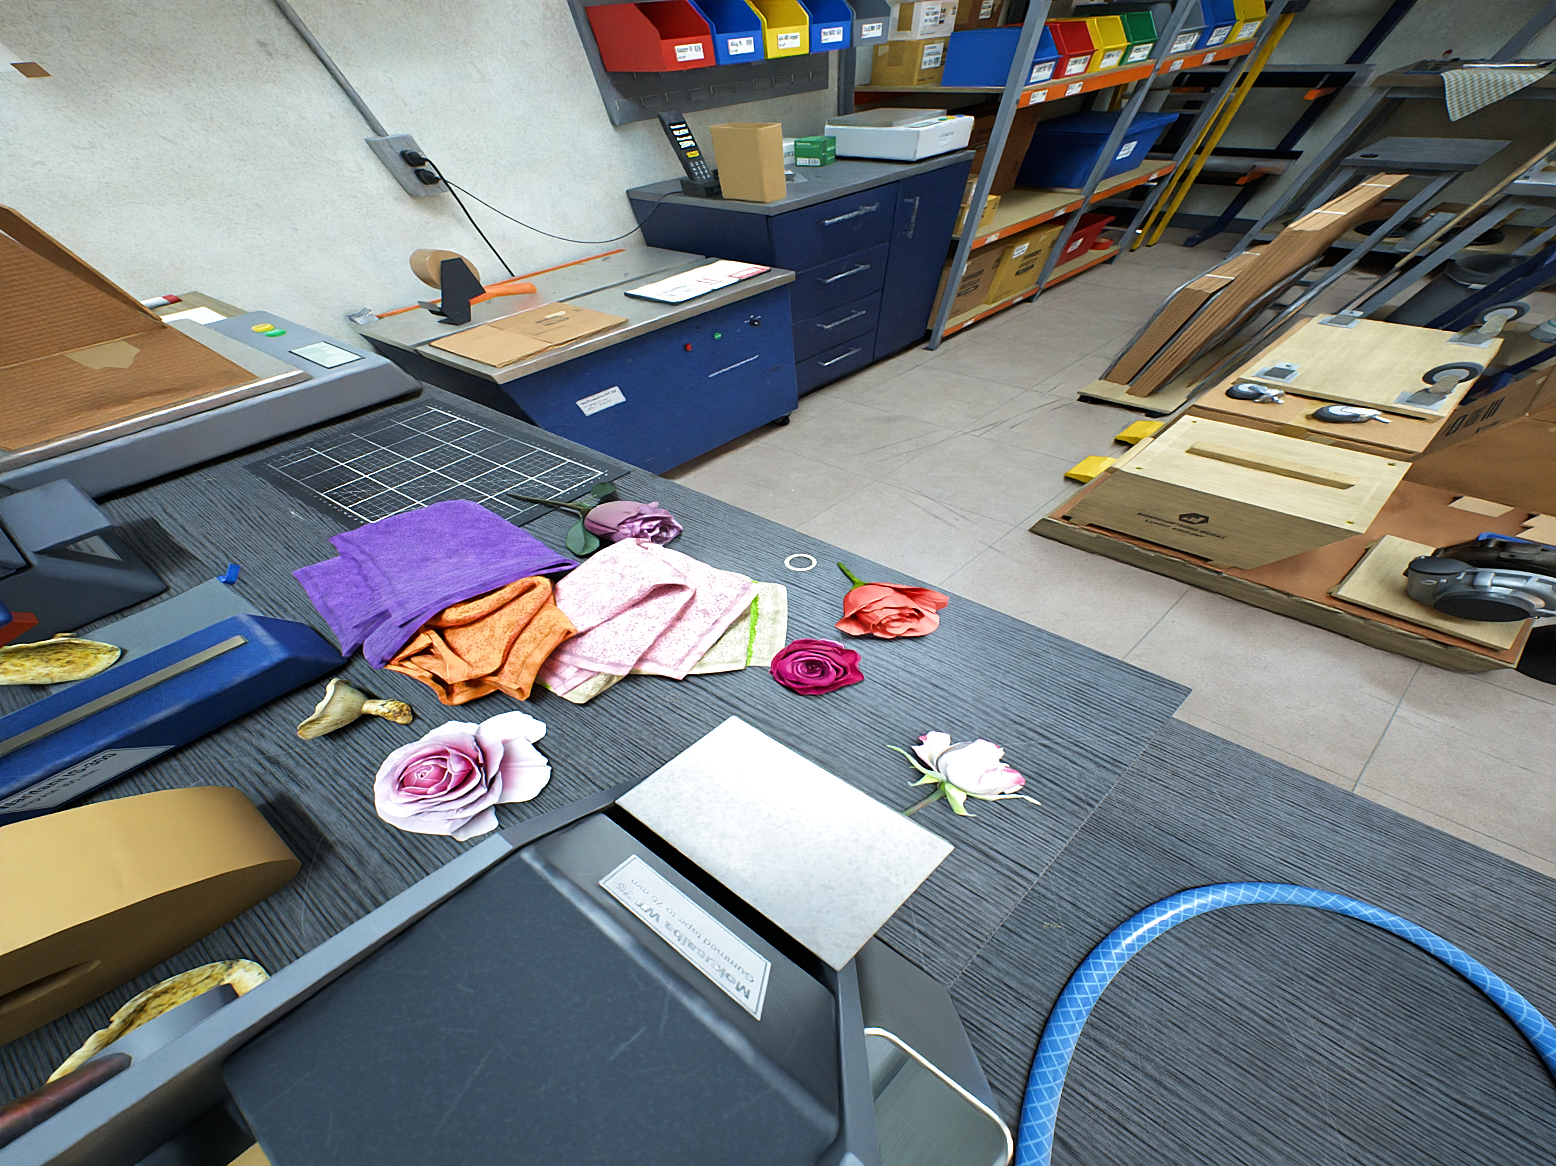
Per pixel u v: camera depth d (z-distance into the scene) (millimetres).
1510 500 1273
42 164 764
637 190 1295
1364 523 923
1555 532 1183
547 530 462
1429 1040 276
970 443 1742
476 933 148
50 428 462
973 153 1412
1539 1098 260
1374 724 1041
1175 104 2599
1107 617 1245
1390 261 2583
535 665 309
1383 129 2341
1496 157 2256
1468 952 299
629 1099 124
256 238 967
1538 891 317
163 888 205
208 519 496
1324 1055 274
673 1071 127
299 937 264
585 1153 118
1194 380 1799
